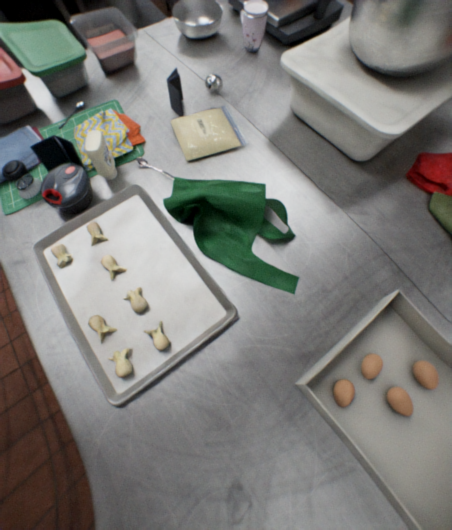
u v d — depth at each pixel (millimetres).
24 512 1220
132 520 494
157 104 933
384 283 679
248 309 653
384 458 526
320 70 742
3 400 1366
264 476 516
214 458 530
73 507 1209
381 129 644
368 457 526
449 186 754
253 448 538
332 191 789
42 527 1202
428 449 536
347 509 502
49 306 653
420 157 810
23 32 898
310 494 506
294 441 542
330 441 540
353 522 498
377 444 534
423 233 737
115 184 797
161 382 589
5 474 1264
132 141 843
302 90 791
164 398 577
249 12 927
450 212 754
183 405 571
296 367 602
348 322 641
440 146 870
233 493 505
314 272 691
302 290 672
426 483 520
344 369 595
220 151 847
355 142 763
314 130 886
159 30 1140
